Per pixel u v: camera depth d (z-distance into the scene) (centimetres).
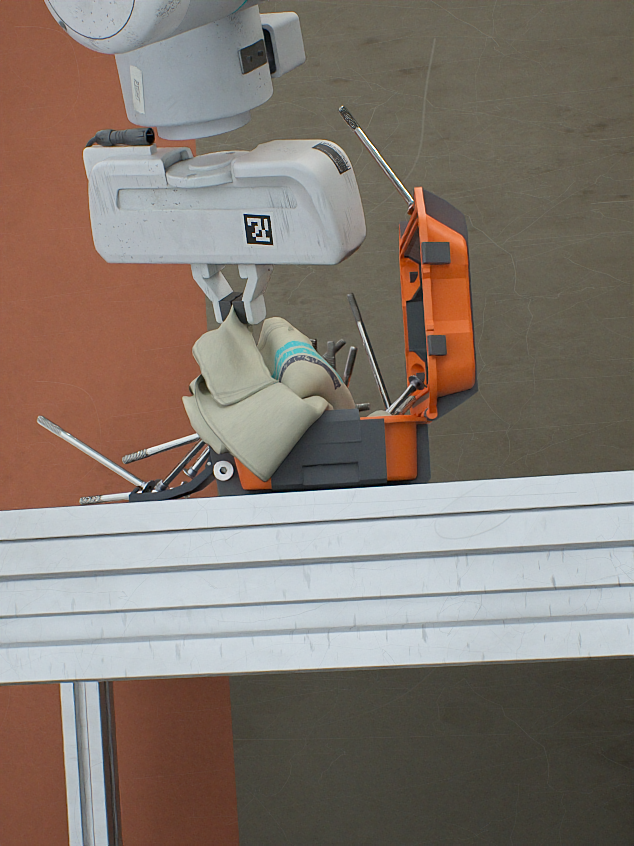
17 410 232.8
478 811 220.4
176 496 145.3
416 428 140.5
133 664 83.8
